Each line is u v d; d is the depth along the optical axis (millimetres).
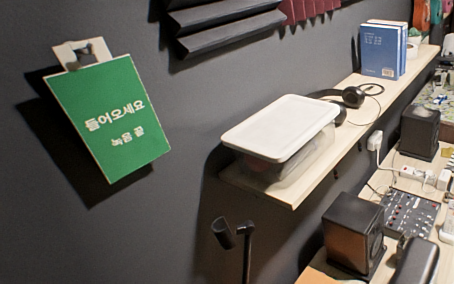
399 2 1618
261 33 816
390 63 1204
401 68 1249
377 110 1031
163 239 685
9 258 474
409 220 1337
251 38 789
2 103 432
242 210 891
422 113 1708
